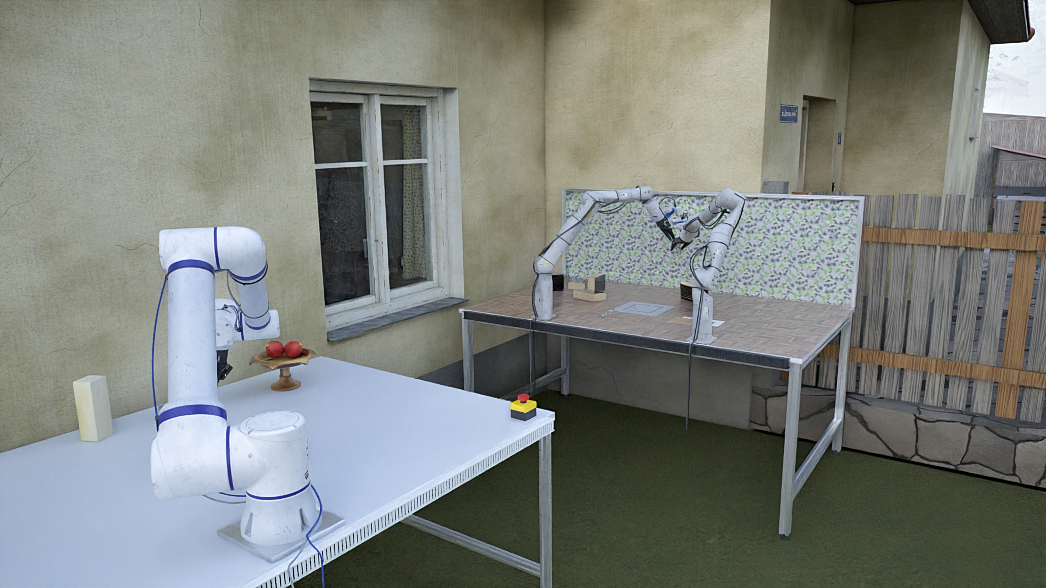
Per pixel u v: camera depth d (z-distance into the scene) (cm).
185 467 174.0
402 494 209.6
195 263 200.4
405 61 394.8
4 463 234.2
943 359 415.0
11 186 248.7
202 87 301.2
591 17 478.9
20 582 170.3
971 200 394.2
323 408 277.9
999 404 404.2
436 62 415.0
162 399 301.5
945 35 560.5
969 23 612.3
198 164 303.4
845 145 613.6
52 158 258.1
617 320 393.7
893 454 426.8
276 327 259.4
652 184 476.1
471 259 460.7
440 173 445.0
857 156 610.0
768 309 413.1
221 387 303.6
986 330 401.3
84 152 266.6
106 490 214.9
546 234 528.8
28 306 256.9
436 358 442.9
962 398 413.8
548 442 271.9
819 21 507.6
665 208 407.5
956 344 410.6
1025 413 398.0
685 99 453.7
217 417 183.4
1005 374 397.8
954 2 553.6
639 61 466.0
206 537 188.5
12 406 256.1
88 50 264.0
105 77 269.8
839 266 416.6
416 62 401.8
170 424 178.4
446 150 445.6
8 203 248.5
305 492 186.9
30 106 250.8
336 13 353.4
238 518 197.7
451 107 437.5
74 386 246.7
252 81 319.9
